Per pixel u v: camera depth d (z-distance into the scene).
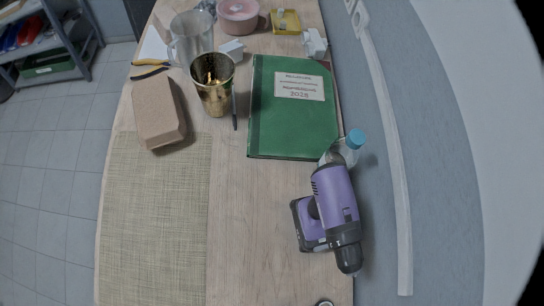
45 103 1.699
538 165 0.139
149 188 0.618
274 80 0.725
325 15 0.874
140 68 0.749
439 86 0.316
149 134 0.592
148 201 0.606
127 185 0.616
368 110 0.574
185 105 0.707
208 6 0.823
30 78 1.676
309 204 0.537
